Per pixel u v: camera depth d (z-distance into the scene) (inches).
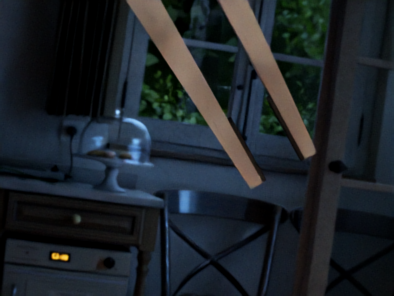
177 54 17.83
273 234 153.05
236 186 160.60
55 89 150.72
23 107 153.29
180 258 158.93
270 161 165.83
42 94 153.86
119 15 152.33
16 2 152.72
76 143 155.12
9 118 152.88
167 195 150.38
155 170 157.80
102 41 152.12
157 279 158.22
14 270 134.60
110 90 152.33
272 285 162.20
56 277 135.88
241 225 160.90
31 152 153.69
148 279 157.92
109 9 152.05
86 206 134.90
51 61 154.04
